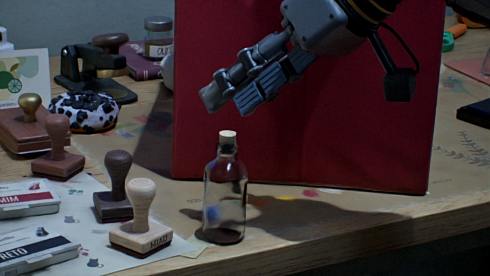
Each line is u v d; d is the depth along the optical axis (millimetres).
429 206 1117
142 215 984
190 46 1100
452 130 1339
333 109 1117
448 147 1282
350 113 1116
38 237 974
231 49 1101
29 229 988
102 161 1192
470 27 1840
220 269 989
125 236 980
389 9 974
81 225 1036
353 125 1120
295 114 1123
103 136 1265
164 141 1259
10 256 936
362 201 1121
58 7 1564
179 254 988
